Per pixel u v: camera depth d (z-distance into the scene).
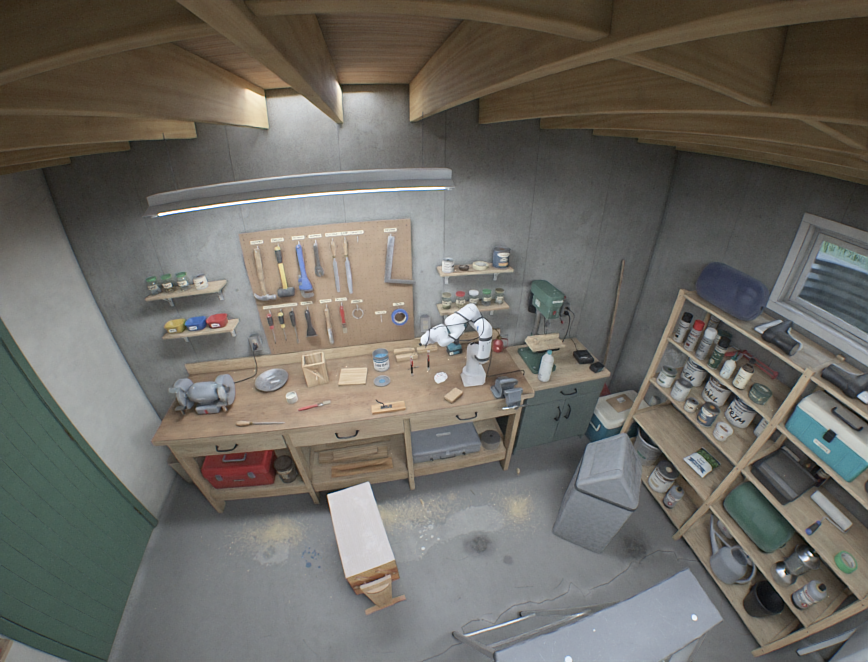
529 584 1.778
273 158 1.580
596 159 2.000
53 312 1.317
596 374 2.346
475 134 1.768
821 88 0.312
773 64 0.353
